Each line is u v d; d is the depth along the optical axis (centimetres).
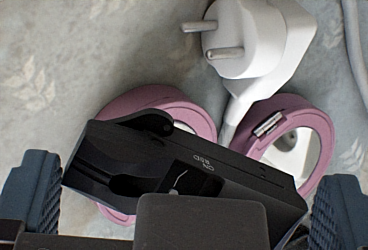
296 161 43.4
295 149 42.8
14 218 23.9
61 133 36.1
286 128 41.5
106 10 34.2
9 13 31.7
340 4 42.5
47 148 36.0
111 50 35.4
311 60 43.4
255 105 41.9
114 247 22.2
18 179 25.6
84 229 39.8
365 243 24.3
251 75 36.4
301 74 43.5
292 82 43.4
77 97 35.6
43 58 33.6
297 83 43.7
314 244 28.4
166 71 37.8
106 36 34.9
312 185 45.3
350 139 49.0
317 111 42.3
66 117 35.8
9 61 32.7
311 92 44.7
